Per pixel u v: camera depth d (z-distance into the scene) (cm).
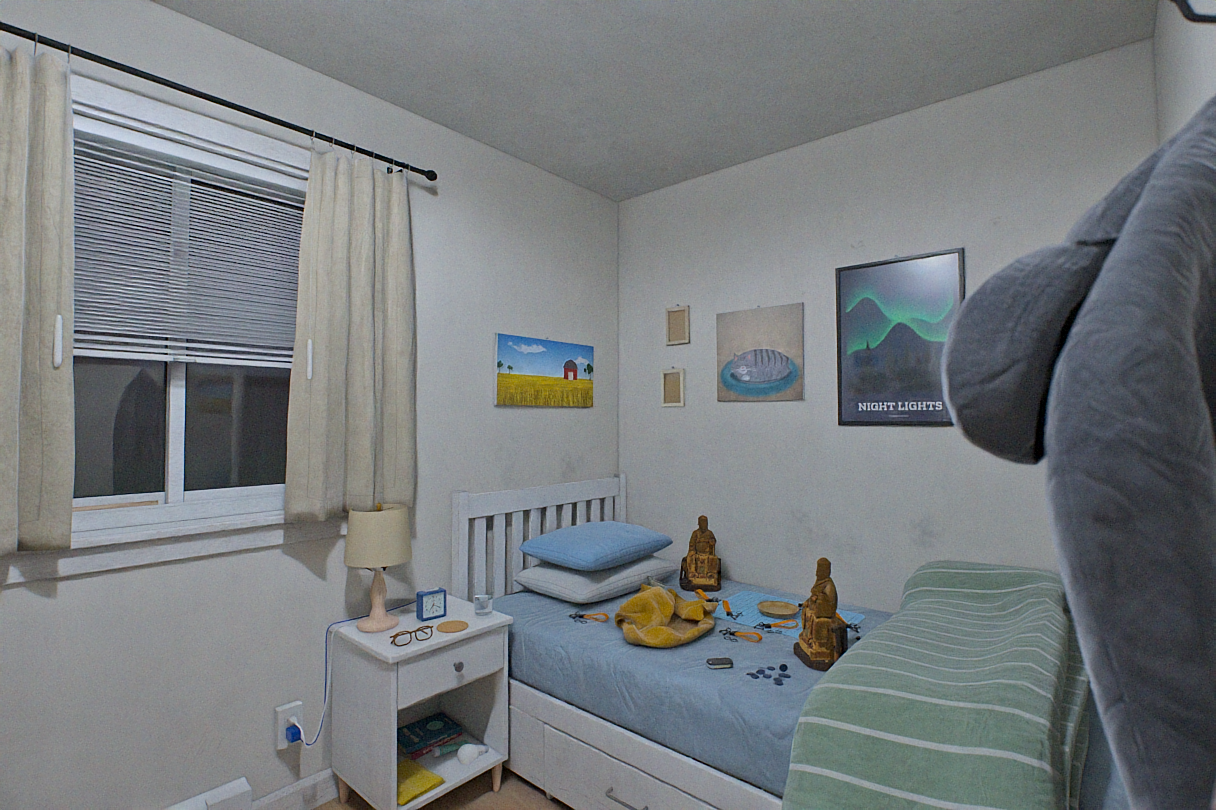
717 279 267.6
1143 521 45.2
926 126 211.1
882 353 218.8
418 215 218.1
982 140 199.4
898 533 214.8
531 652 194.8
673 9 161.7
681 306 277.8
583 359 282.1
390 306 200.7
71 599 142.0
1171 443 44.9
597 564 213.1
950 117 206.0
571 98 207.6
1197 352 50.3
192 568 161.7
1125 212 56.0
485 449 239.6
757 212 255.0
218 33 168.6
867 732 115.2
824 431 233.8
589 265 290.1
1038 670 117.1
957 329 59.6
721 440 264.5
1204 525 43.8
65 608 141.1
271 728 176.0
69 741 140.8
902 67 188.0
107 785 146.1
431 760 190.1
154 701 154.2
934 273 207.6
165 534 154.3
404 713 206.6
